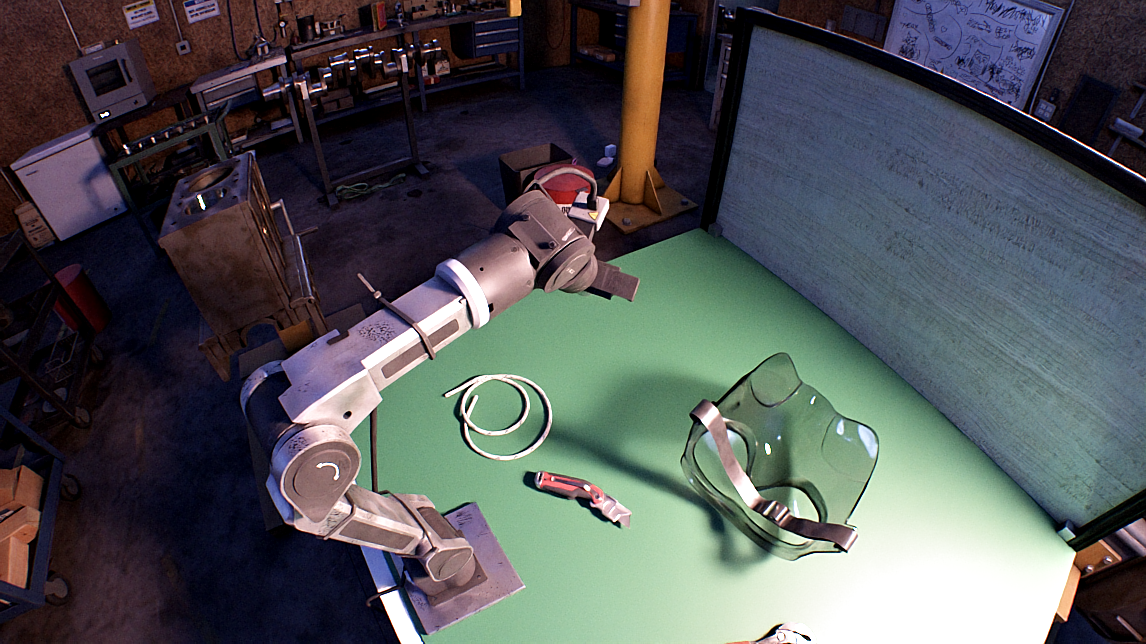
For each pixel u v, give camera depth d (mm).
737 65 913
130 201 1889
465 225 2658
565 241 372
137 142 1985
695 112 4282
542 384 848
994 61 2204
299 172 3265
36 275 2291
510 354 897
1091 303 477
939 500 655
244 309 1068
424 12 3792
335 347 291
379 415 778
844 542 503
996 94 2295
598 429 781
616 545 632
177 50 2822
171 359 1804
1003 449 678
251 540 1254
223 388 1715
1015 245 572
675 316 988
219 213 890
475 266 336
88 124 2555
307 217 2747
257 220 983
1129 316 426
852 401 826
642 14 2038
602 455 745
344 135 3804
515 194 2487
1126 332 434
